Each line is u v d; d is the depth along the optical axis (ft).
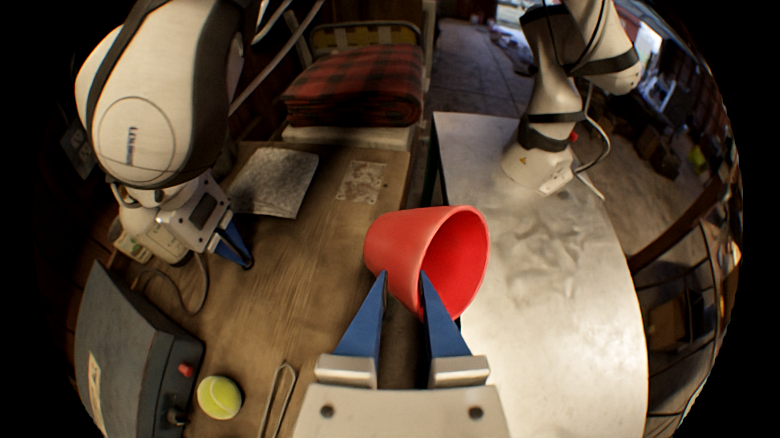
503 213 1.528
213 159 0.387
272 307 1.095
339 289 1.152
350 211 1.415
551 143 1.315
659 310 2.608
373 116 1.856
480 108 6.773
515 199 1.593
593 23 0.582
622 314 1.043
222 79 0.283
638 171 5.356
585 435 0.674
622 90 0.725
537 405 0.857
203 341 0.965
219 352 0.943
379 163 1.634
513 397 0.905
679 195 4.776
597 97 4.935
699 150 5.110
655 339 2.413
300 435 0.209
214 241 0.886
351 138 1.920
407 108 1.751
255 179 1.409
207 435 0.669
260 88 2.560
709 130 5.497
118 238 0.938
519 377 0.960
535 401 0.872
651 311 2.854
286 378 0.902
